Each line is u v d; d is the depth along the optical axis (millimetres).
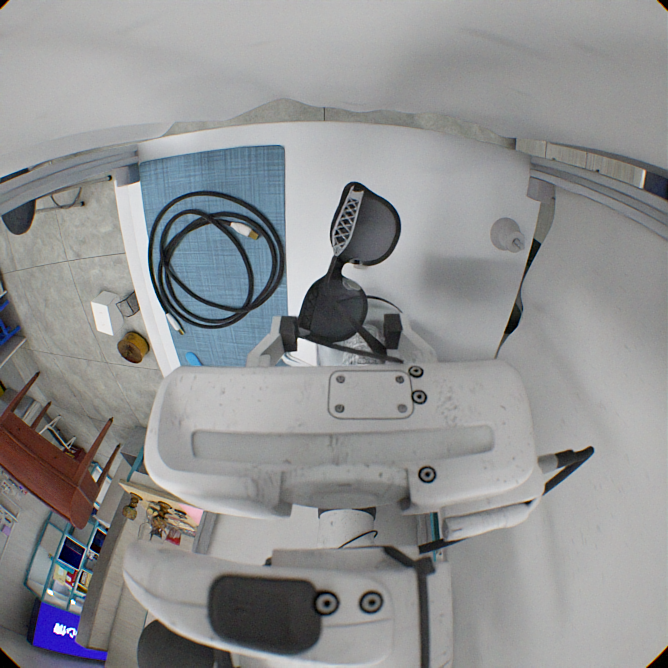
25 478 1379
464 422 134
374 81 141
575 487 238
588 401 254
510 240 344
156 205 381
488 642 263
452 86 146
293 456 129
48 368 2007
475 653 269
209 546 628
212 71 129
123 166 323
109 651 692
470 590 395
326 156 342
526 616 215
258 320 482
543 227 804
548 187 303
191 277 446
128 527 1481
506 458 119
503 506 118
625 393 192
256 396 148
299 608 55
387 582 71
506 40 59
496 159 319
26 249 1330
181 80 133
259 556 635
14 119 53
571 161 591
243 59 83
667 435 127
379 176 352
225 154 341
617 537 150
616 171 421
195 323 489
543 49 54
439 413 138
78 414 2351
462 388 146
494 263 401
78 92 76
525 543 300
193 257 427
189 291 455
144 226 402
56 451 1666
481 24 53
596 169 462
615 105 61
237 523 698
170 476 110
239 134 328
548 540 263
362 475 108
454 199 358
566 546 210
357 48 79
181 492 108
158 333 521
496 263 400
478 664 240
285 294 453
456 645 335
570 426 286
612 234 226
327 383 152
